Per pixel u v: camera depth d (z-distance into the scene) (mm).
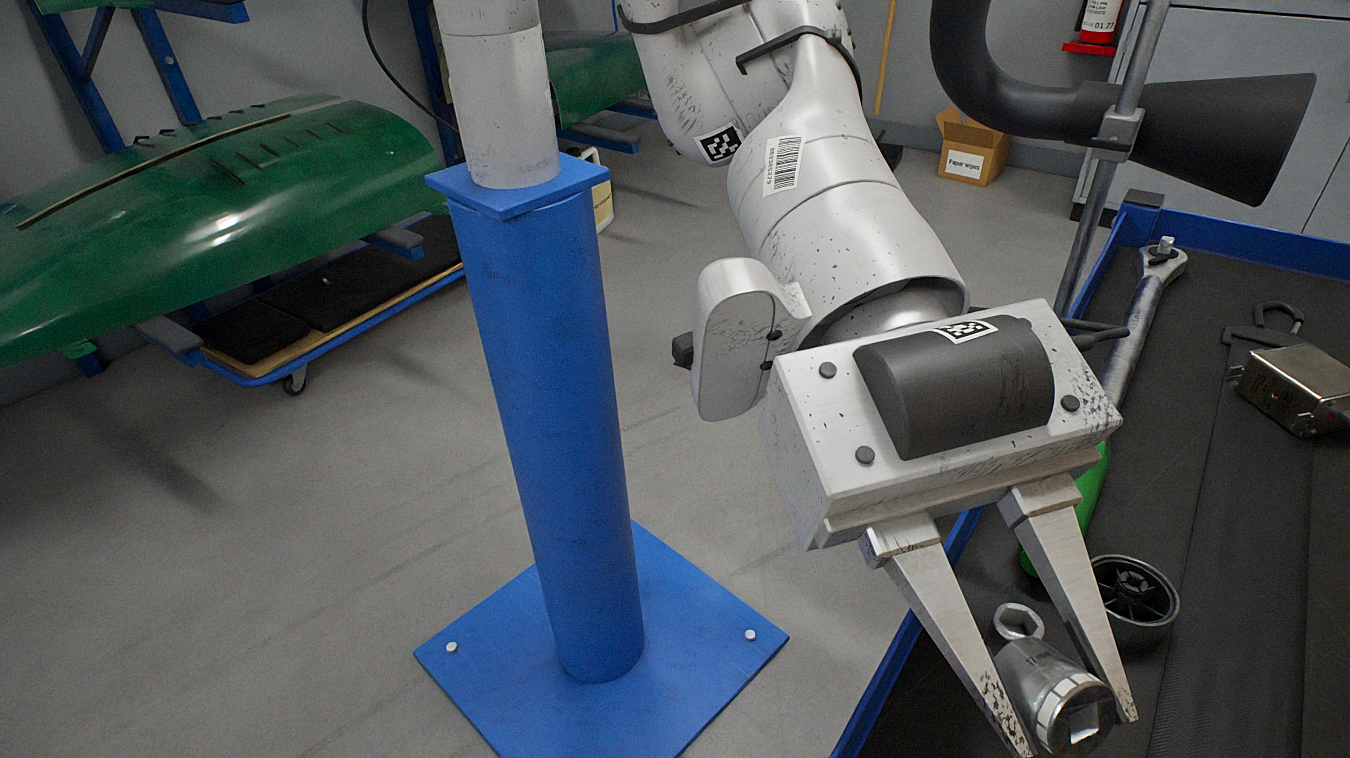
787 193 294
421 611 1354
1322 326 537
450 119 2641
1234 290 581
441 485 1616
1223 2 2059
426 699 1215
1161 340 527
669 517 1525
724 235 2584
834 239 273
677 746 1130
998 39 2828
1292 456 427
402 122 1769
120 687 1245
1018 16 2751
